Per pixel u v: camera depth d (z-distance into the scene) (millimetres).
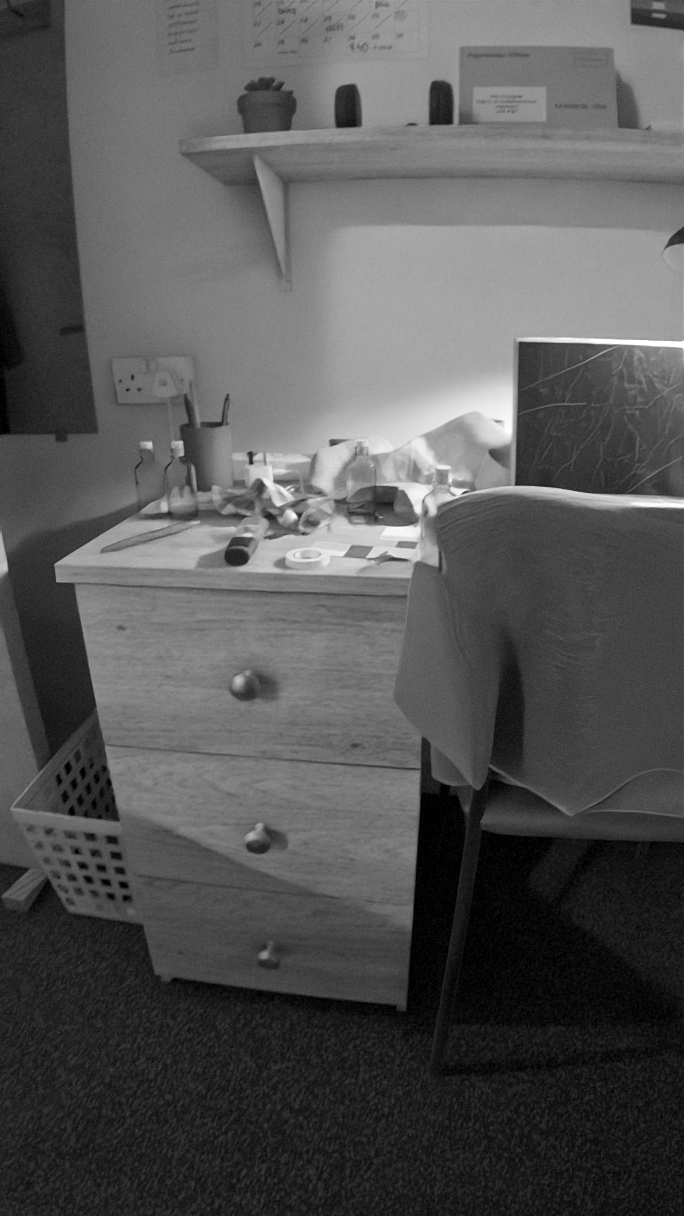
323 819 767
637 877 1153
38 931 1041
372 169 913
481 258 1003
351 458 997
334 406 1123
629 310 1002
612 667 553
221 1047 861
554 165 862
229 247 1044
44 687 1441
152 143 992
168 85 954
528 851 1229
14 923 1054
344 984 883
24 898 1074
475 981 964
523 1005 920
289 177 956
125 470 1217
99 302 1103
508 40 874
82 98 974
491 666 541
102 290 1094
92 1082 800
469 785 754
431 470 922
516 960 998
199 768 762
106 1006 915
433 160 860
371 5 876
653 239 957
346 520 817
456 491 830
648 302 994
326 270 1040
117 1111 763
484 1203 655
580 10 842
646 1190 642
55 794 1084
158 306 1094
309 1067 835
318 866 798
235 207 1018
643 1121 736
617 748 579
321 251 1029
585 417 831
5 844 1155
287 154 829
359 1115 771
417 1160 713
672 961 975
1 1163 670
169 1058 842
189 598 676
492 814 716
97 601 692
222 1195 668
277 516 815
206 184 1009
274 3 888
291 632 676
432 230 997
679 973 952
